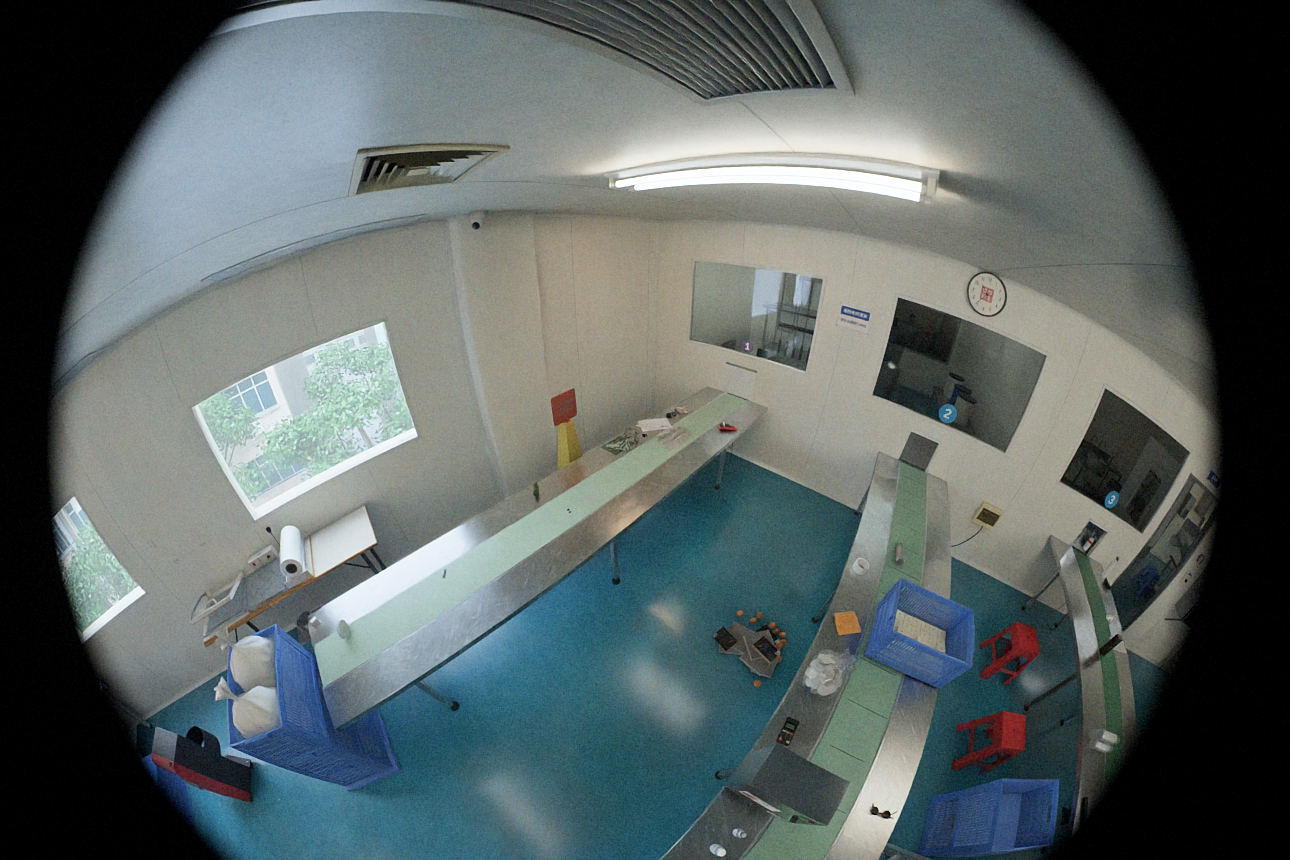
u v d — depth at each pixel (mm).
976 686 1303
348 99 229
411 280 1901
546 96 437
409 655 1249
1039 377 1414
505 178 1085
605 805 1173
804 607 2288
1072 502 1321
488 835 915
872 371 2595
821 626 1435
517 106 462
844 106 357
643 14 201
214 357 956
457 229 1846
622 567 2713
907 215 1025
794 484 3602
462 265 1998
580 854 897
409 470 2431
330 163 421
